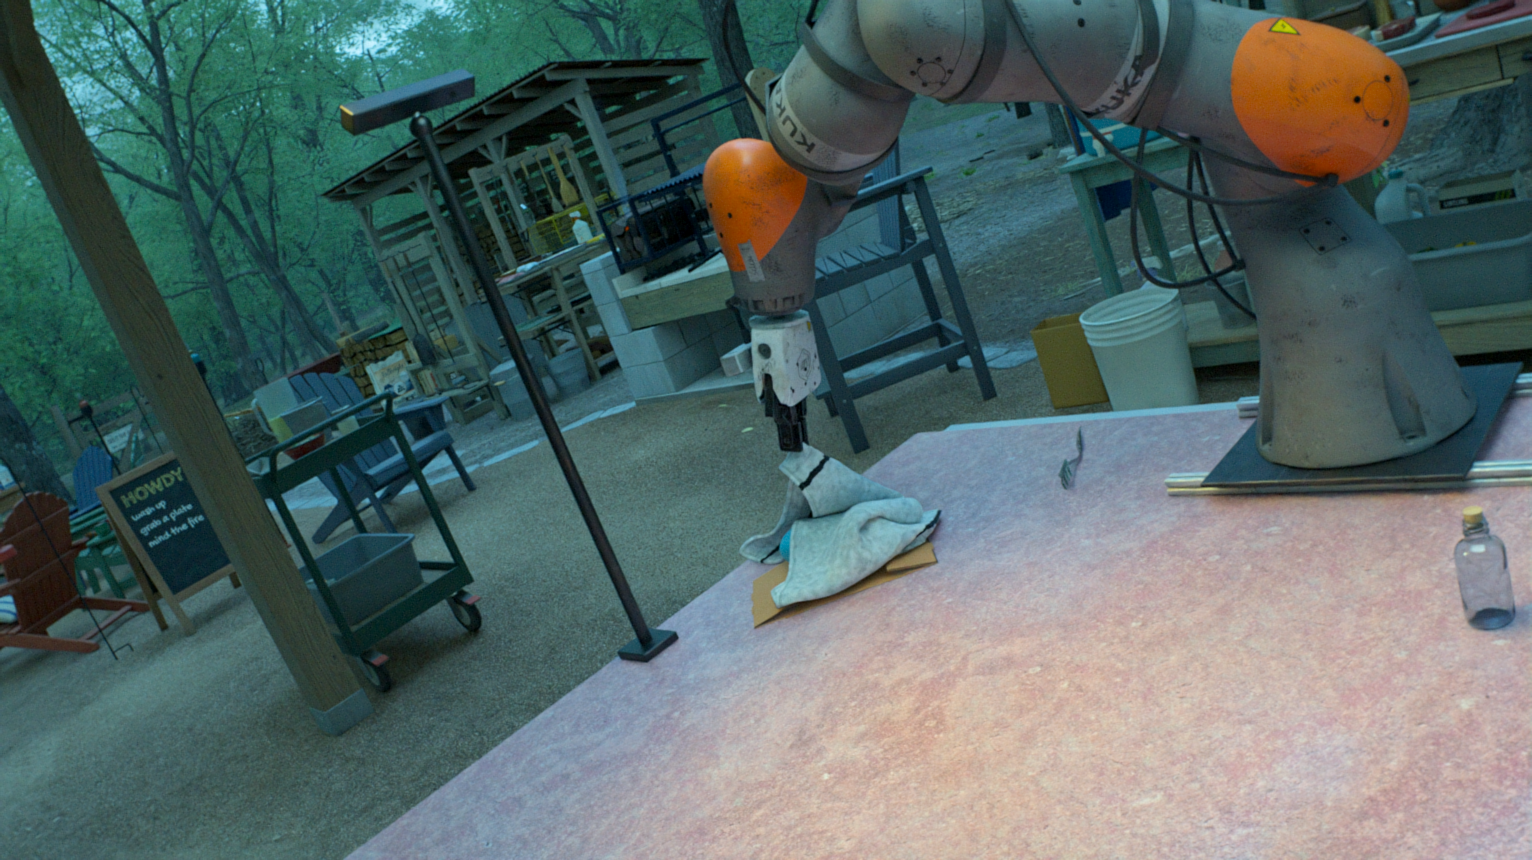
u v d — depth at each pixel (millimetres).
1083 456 1561
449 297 7892
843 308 5660
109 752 4308
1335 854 735
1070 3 1018
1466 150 4892
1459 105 5295
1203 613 1079
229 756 3790
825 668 1267
